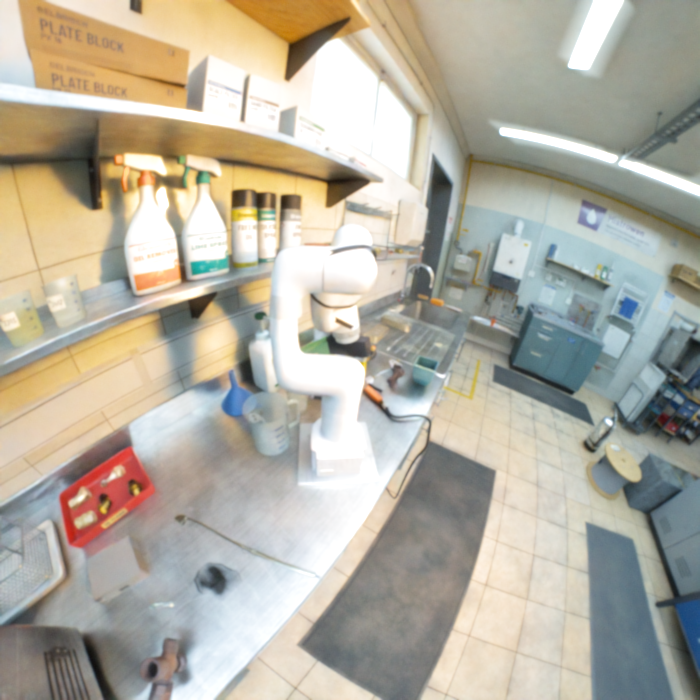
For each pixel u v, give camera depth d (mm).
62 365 287
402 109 1055
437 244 2649
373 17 398
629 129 554
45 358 249
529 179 2050
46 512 235
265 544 372
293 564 347
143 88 136
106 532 278
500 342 3267
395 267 1637
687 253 1051
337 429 487
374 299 1534
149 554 283
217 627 214
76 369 320
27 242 161
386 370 935
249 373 818
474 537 1070
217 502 428
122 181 216
